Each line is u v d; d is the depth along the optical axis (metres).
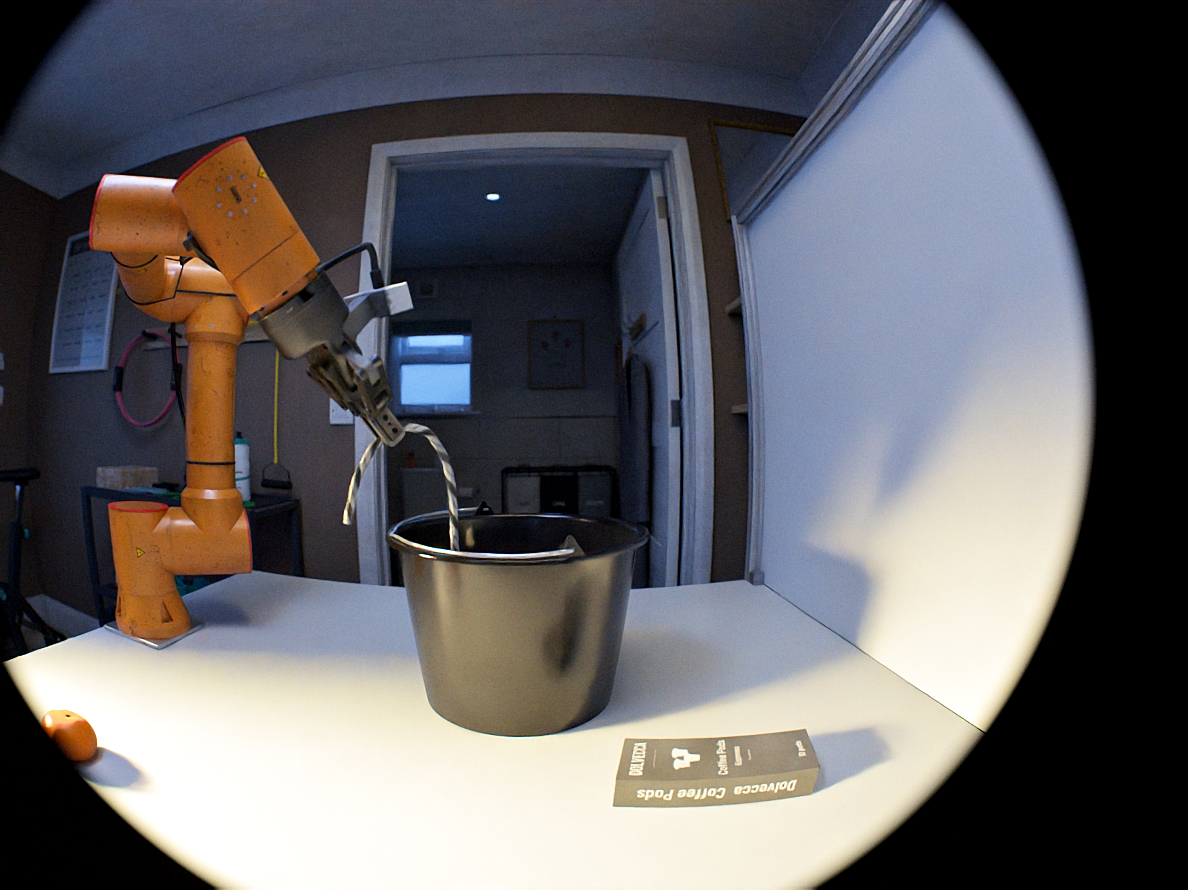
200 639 0.676
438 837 0.313
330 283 0.434
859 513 0.663
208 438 0.741
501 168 2.542
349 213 1.709
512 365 4.058
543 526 0.776
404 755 0.450
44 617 1.616
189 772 0.326
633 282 2.382
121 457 1.687
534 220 3.248
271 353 1.682
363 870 0.253
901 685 0.446
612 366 4.021
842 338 0.729
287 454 1.650
